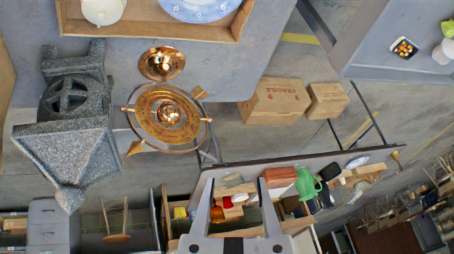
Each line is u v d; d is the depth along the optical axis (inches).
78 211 130.53
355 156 68.00
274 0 26.35
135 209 144.60
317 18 35.68
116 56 27.62
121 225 137.74
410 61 36.15
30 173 94.65
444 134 170.60
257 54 32.02
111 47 26.55
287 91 79.92
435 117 139.95
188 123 26.80
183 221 147.24
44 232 102.03
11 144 78.65
